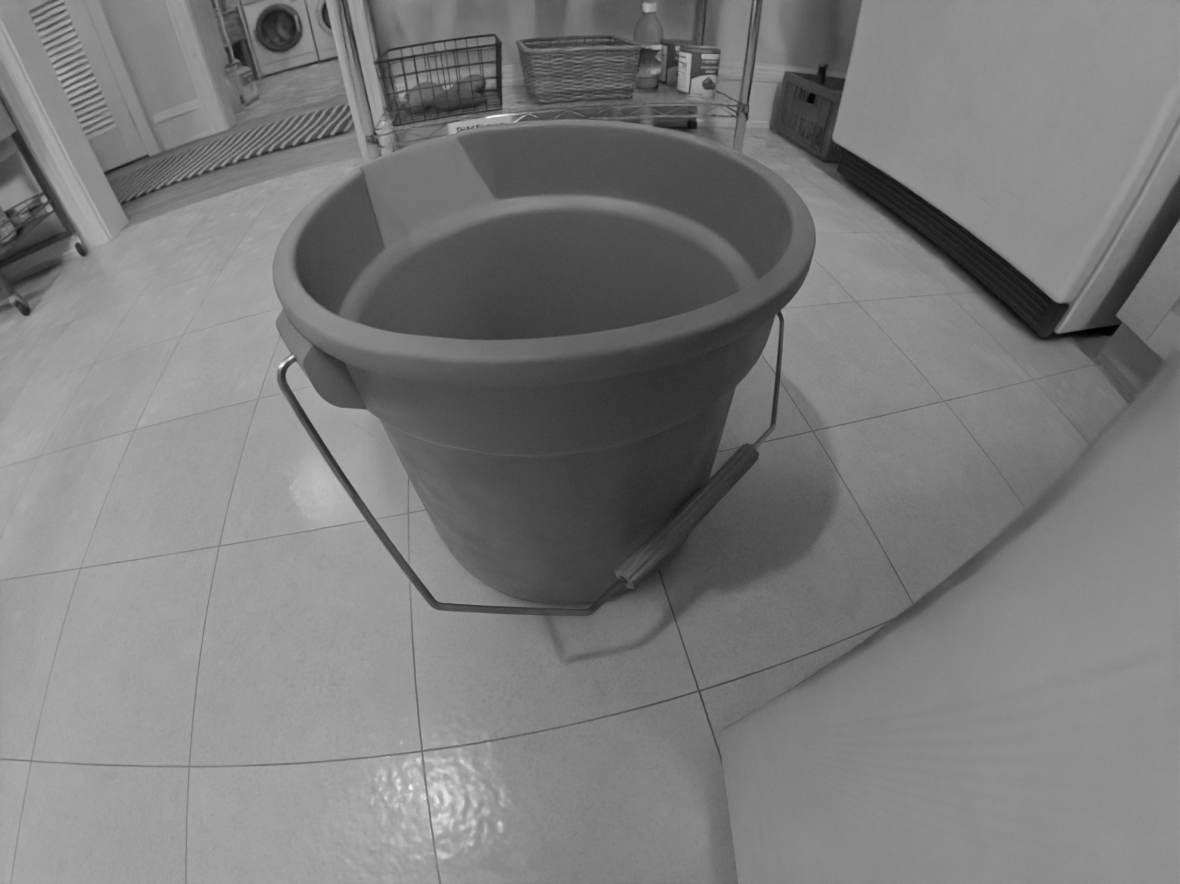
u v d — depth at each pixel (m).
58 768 0.264
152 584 0.403
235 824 0.273
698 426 0.282
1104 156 0.440
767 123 1.372
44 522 0.438
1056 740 0.060
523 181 0.403
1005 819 0.068
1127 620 0.051
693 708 0.357
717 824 0.298
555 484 0.265
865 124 0.897
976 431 0.545
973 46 0.575
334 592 0.415
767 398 0.578
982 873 0.069
